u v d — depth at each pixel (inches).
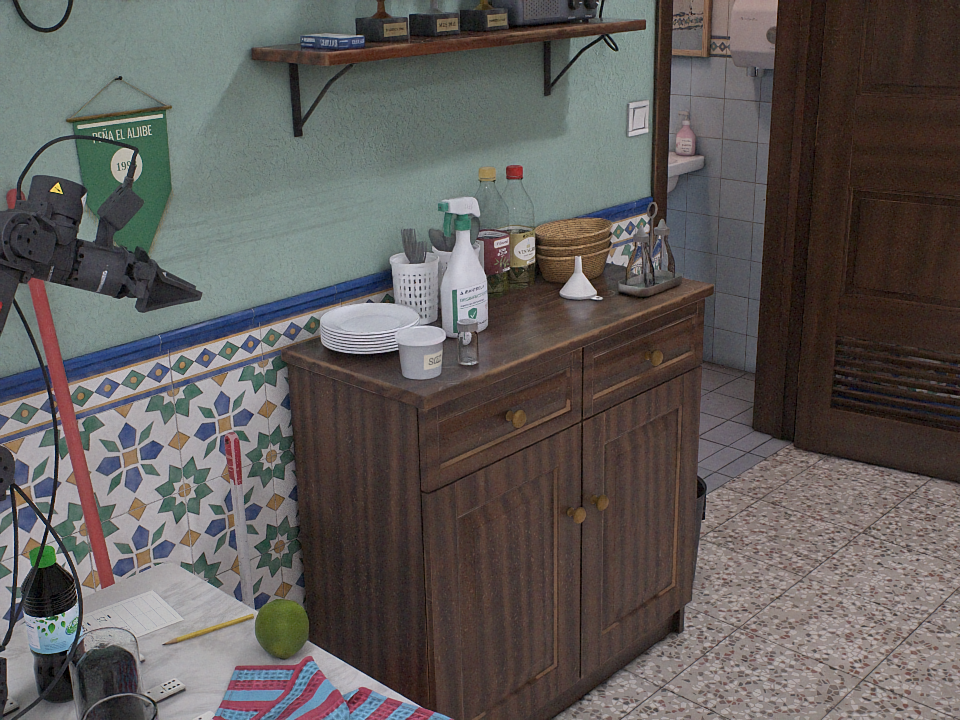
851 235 143.59
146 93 77.04
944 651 111.35
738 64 165.75
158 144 78.35
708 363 187.44
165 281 55.06
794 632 114.91
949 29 130.58
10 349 73.95
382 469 84.96
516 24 93.82
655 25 115.78
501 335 90.91
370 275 94.75
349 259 93.06
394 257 94.36
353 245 93.05
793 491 143.89
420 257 91.83
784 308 152.90
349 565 91.01
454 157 99.22
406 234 94.97
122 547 83.27
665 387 101.93
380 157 93.14
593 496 97.16
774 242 151.95
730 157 175.65
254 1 81.56
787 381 155.99
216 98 81.00
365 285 94.36
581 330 91.65
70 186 53.18
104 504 81.42
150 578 69.56
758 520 136.98
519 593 92.73
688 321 102.90
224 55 80.73
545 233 106.58
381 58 80.21
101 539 76.04
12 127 71.01
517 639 93.87
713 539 132.90
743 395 174.14
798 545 131.19
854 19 135.58
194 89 79.59
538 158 107.18
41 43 71.21
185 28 78.11
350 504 88.82
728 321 183.42
